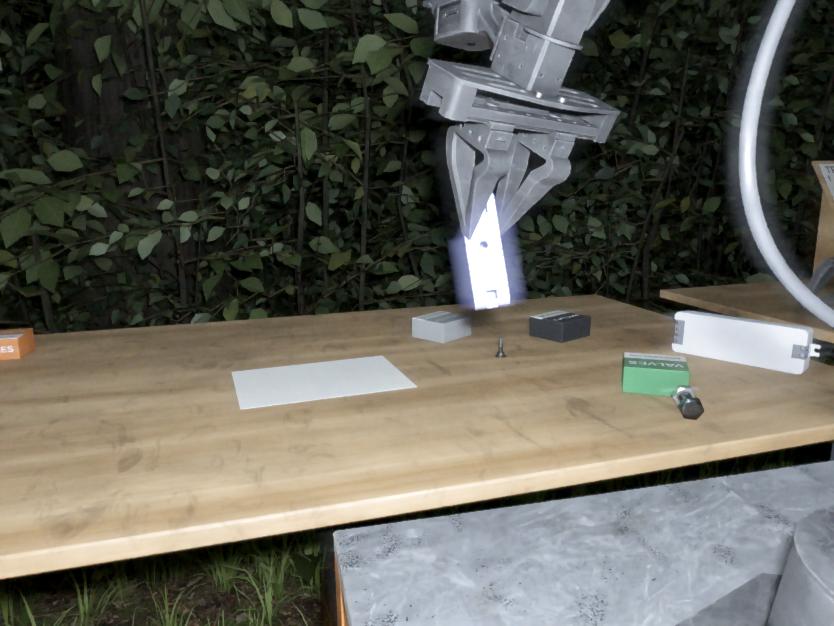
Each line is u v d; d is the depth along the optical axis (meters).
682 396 0.670
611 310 1.185
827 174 1.414
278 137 1.427
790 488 0.495
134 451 0.587
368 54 1.298
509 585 0.382
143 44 2.125
